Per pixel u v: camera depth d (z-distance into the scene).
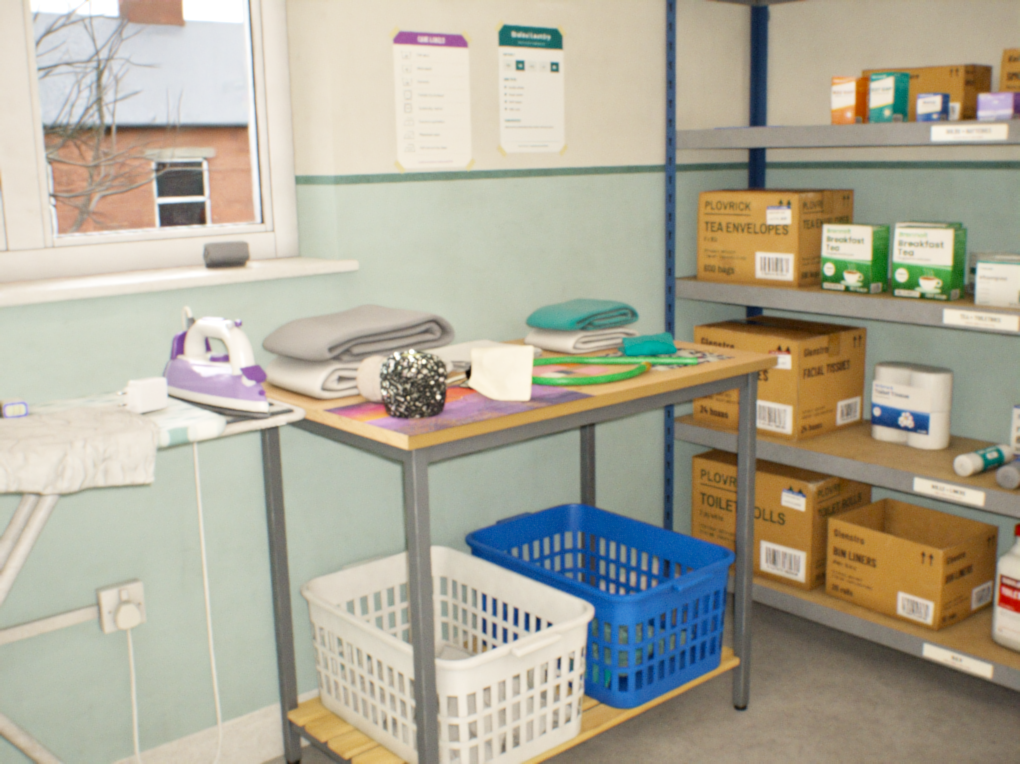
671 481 3.161
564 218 2.815
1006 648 2.556
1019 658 2.503
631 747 2.460
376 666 2.177
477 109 2.586
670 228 3.024
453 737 2.211
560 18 2.714
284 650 2.349
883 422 2.855
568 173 2.803
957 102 2.577
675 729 2.533
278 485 2.285
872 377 3.090
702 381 2.285
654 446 3.166
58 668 2.111
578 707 2.282
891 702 2.627
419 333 2.242
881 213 2.993
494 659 2.046
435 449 1.897
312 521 2.446
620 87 2.881
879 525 3.011
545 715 2.227
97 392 2.089
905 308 2.529
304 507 2.427
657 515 3.218
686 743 2.471
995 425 2.836
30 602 2.058
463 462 2.708
